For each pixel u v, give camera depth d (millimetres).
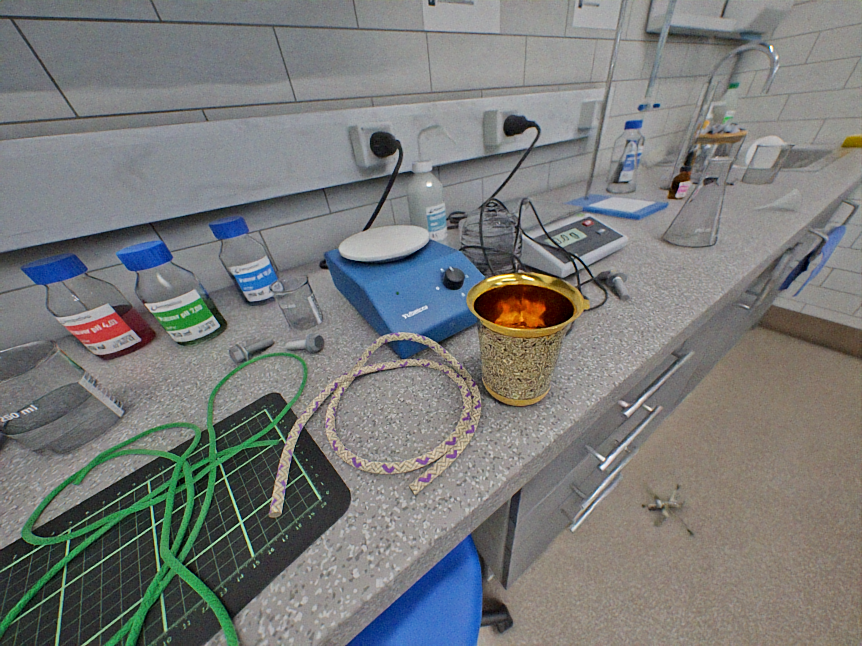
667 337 336
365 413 289
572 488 581
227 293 559
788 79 1241
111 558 203
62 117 390
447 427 266
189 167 443
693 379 1011
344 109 567
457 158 693
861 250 1267
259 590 181
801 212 613
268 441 265
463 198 819
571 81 850
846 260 1310
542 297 263
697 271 452
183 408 319
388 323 333
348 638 184
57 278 353
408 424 273
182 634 168
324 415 292
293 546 199
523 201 426
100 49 383
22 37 349
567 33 771
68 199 390
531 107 746
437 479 229
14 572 202
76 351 440
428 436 261
